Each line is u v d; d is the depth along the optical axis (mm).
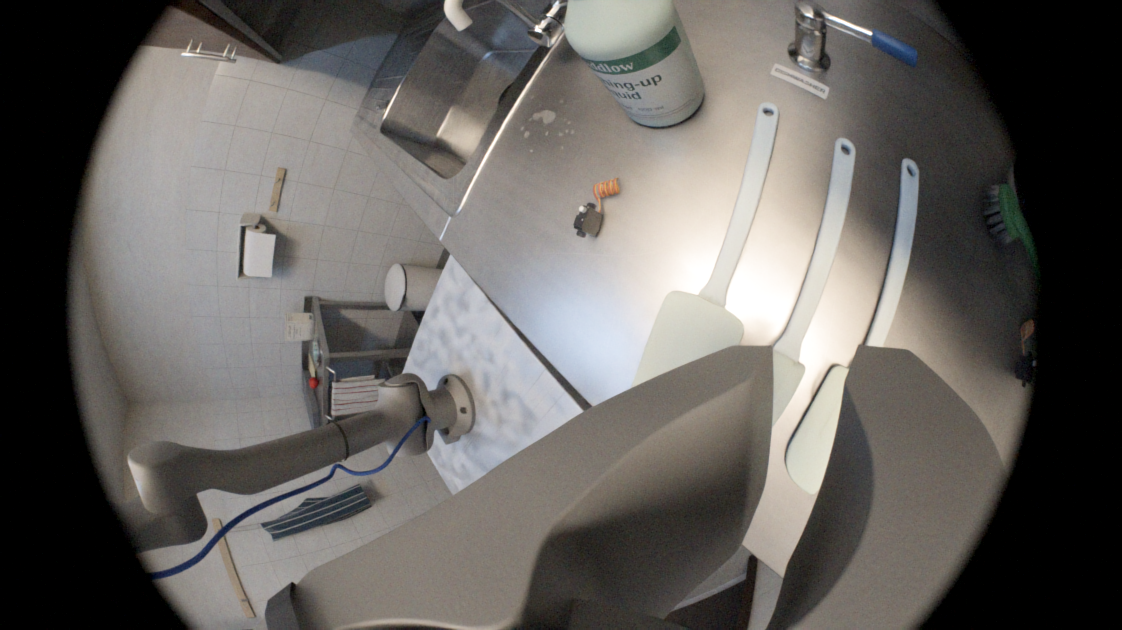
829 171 129
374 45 757
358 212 1238
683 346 186
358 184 1151
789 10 112
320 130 851
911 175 82
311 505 937
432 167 422
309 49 569
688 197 196
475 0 417
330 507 998
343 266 1341
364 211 1260
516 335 382
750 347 63
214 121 422
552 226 269
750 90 158
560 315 261
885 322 103
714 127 180
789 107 141
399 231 1485
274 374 1272
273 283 1050
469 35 575
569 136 260
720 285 175
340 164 1022
